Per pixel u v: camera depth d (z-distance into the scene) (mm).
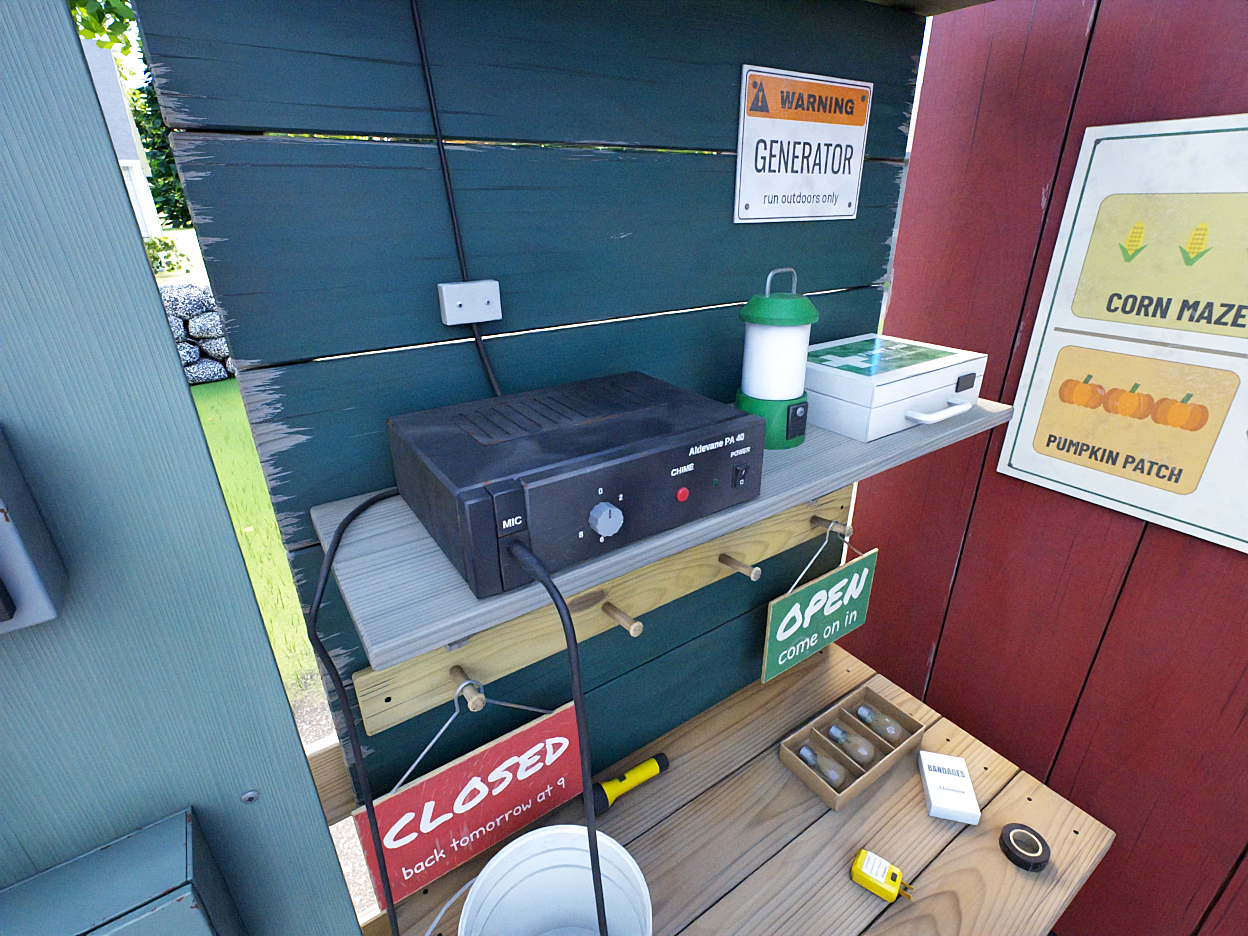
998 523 1103
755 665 1193
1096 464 941
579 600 835
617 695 981
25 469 390
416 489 537
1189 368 823
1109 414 912
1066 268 913
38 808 458
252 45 469
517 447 508
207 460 446
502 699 842
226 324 518
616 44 630
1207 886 963
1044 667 1095
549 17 584
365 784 584
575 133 636
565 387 668
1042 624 1080
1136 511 912
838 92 819
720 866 883
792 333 683
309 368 566
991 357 1045
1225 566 851
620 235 706
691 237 765
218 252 499
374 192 549
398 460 574
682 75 684
